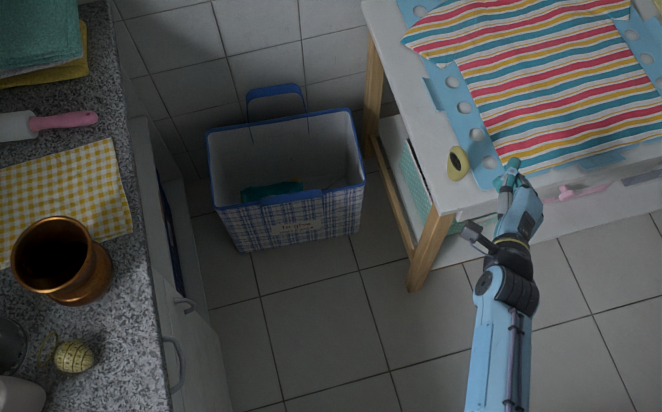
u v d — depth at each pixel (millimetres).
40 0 1101
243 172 1916
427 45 1346
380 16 1400
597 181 1332
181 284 1729
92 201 1046
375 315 1840
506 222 927
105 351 944
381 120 1902
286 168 1947
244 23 1419
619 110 1266
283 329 1829
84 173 1069
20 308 975
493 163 1236
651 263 1886
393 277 1888
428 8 1396
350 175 1933
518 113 1269
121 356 940
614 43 1338
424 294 1863
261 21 1428
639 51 1332
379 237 1943
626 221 1945
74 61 1136
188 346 1278
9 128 1063
